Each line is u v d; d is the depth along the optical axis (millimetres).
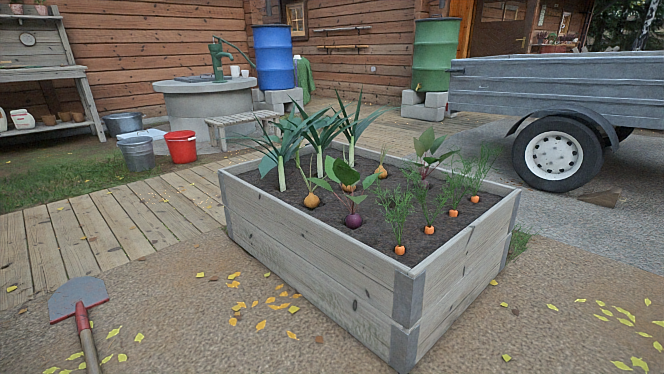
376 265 988
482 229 1176
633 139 3498
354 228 1242
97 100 4259
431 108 4443
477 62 2565
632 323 1236
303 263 1315
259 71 4939
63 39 3713
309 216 1200
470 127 4159
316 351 1151
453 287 1141
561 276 1491
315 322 1272
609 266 1550
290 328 1248
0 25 3378
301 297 1401
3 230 1979
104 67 4213
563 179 2218
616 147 2005
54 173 2868
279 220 1356
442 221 1244
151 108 4717
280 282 1492
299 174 1733
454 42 4210
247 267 1599
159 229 1952
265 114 3653
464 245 1094
